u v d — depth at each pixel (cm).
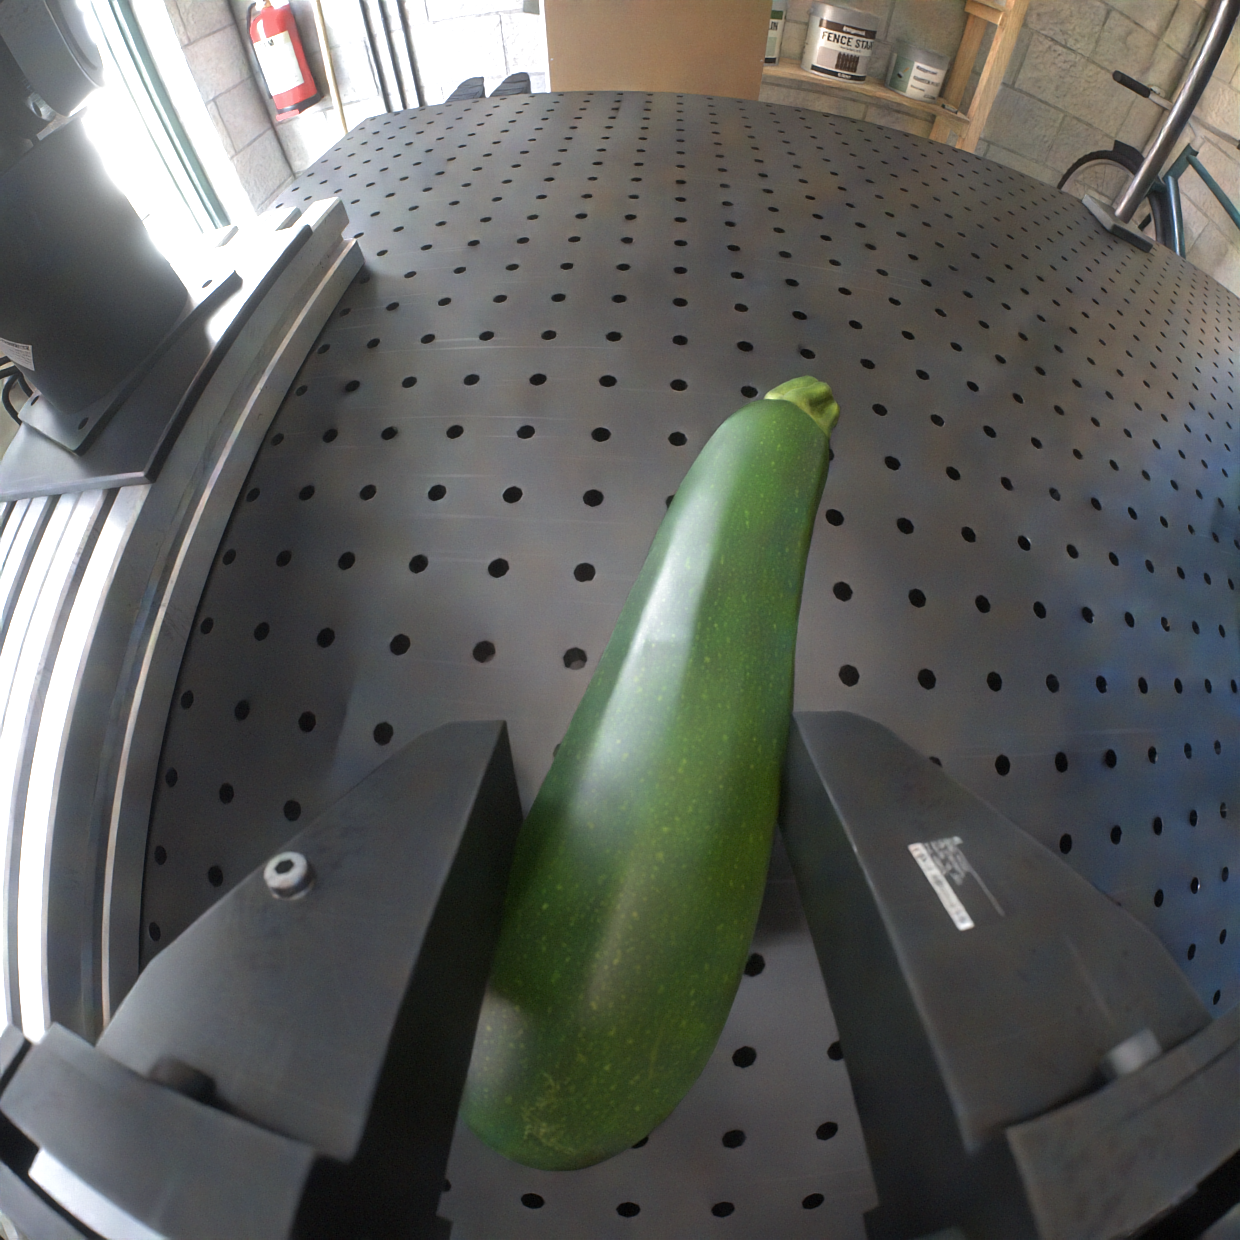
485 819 7.5
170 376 12.6
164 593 13.1
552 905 7.6
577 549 15.3
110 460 11.4
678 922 7.3
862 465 16.5
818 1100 9.7
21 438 12.4
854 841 6.0
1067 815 12.2
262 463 16.7
